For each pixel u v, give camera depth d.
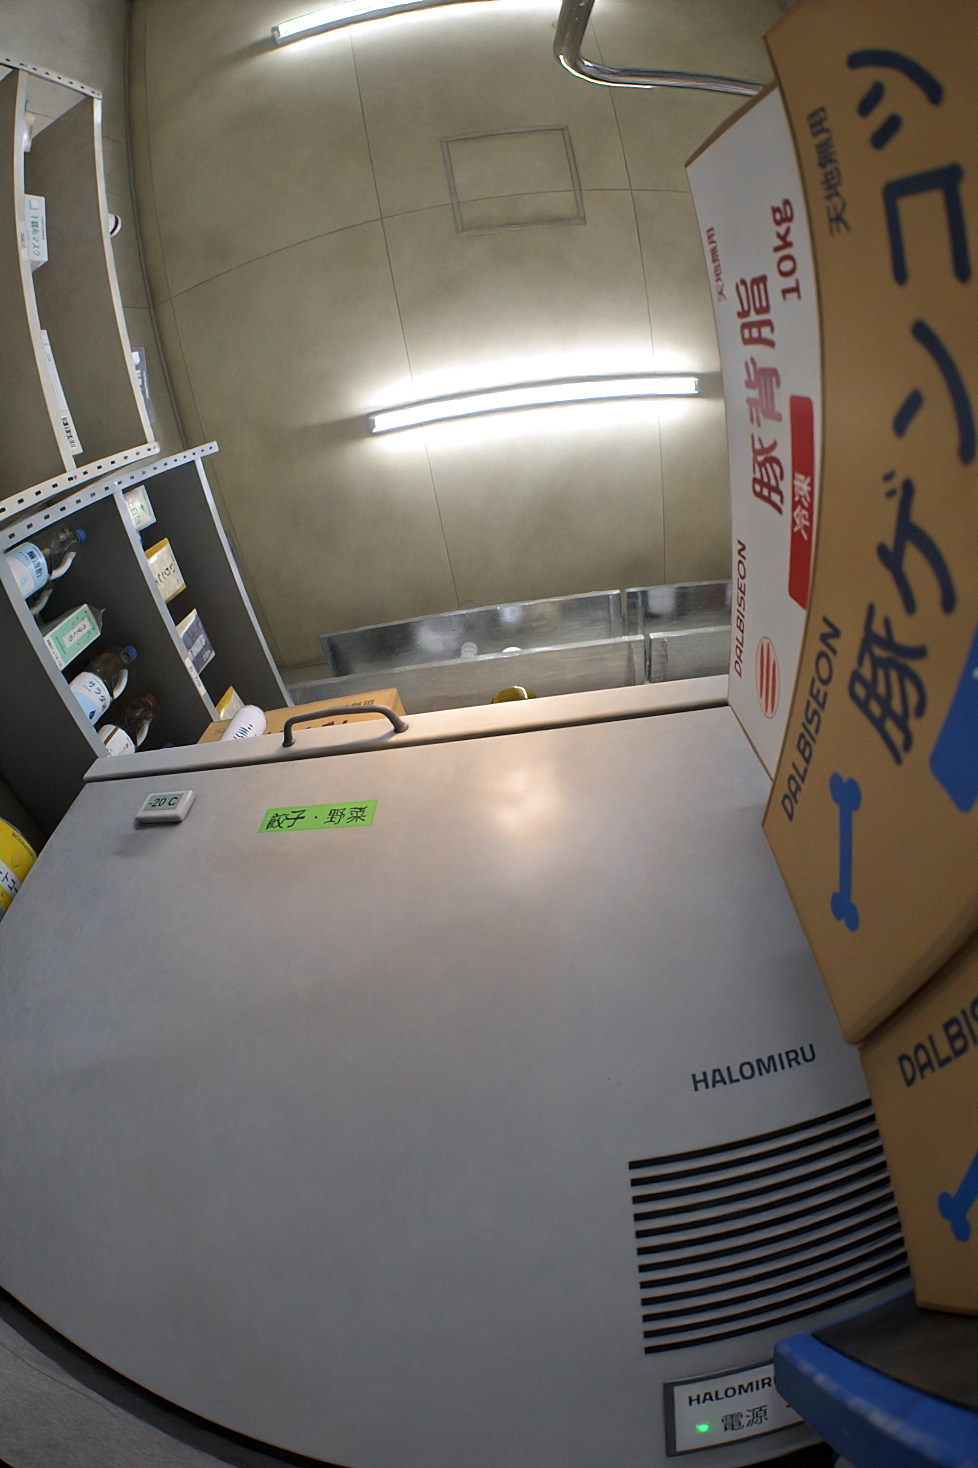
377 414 1.671
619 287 1.408
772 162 0.127
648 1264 0.184
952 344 0.090
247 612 1.439
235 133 0.864
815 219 0.119
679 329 1.495
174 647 1.078
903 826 0.173
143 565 0.957
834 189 0.098
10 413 0.583
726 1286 0.158
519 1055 0.325
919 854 0.161
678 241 1.274
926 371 0.108
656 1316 0.151
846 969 0.218
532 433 1.762
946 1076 0.127
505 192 1.176
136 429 0.911
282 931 0.437
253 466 1.774
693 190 0.208
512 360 1.590
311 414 1.672
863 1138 0.212
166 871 0.512
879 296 0.112
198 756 0.689
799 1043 0.287
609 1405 0.097
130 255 1.063
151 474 0.960
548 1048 0.327
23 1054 0.297
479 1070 0.319
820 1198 0.189
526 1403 0.105
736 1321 0.134
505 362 1.594
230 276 1.279
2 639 0.622
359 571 2.085
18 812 0.879
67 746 0.774
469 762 0.602
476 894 0.452
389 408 1.683
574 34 0.144
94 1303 0.109
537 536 2.017
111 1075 0.301
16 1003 0.347
